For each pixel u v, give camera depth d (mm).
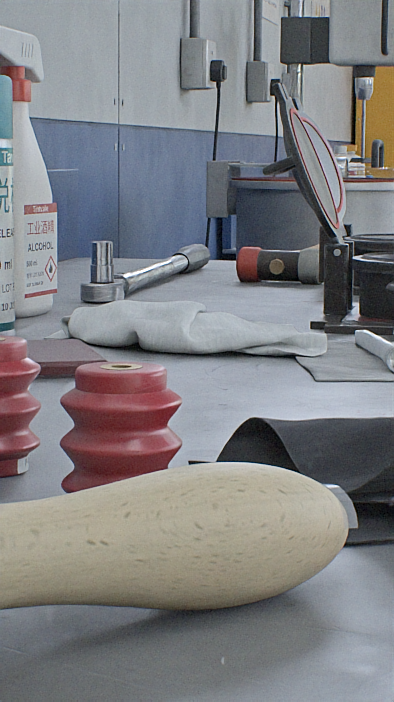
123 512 449
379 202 2337
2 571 423
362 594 502
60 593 439
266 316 1349
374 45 3304
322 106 4959
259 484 476
